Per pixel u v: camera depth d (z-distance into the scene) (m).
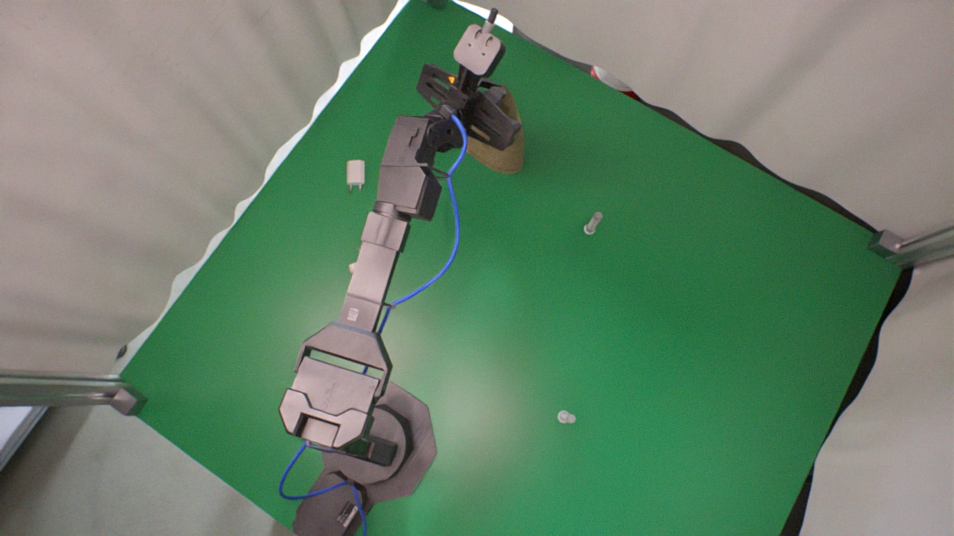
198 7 0.753
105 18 0.646
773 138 1.054
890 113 0.845
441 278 1.070
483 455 0.993
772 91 0.952
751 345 1.039
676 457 0.992
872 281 1.068
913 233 1.032
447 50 1.190
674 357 1.034
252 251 1.083
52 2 0.579
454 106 0.679
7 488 1.676
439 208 1.104
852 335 1.044
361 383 0.602
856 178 1.021
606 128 1.146
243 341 1.042
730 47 0.919
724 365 1.031
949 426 0.763
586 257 1.080
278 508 0.972
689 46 0.964
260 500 0.975
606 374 1.027
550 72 1.177
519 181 1.118
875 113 0.860
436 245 1.086
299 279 1.070
